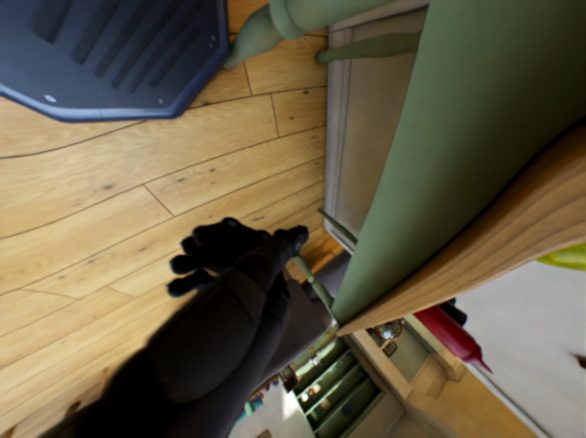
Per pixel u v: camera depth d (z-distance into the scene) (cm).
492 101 6.4
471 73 6.5
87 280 53.9
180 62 24.9
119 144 40.1
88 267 51.8
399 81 45.5
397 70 44.2
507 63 5.4
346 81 60.7
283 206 101.2
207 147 56.1
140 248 61.7
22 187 32.1
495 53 5.5
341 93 65.3
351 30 47.6
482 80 6.3
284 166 82.7
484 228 6.9
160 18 19.9
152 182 51.5
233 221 10.0
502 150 6.9
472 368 64.8
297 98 64.4
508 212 5.7
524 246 5.5
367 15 40.1
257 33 20.2
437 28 6.6
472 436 98.0
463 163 8.9
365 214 93.7
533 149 5.9
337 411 214.5
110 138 38.0
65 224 41.0
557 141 5.1
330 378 248.7
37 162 31.4
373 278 25.6
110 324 72.3
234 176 69.6
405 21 35.0
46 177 33.5
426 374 234.1
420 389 220.6
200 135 52.4
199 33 23.7
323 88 68.0
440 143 9.6
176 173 54.8
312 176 100.2
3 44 15.7
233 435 200.4
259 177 77.7
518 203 5.3
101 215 46.5
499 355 52.0
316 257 192.2
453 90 7.6
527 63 5.0
